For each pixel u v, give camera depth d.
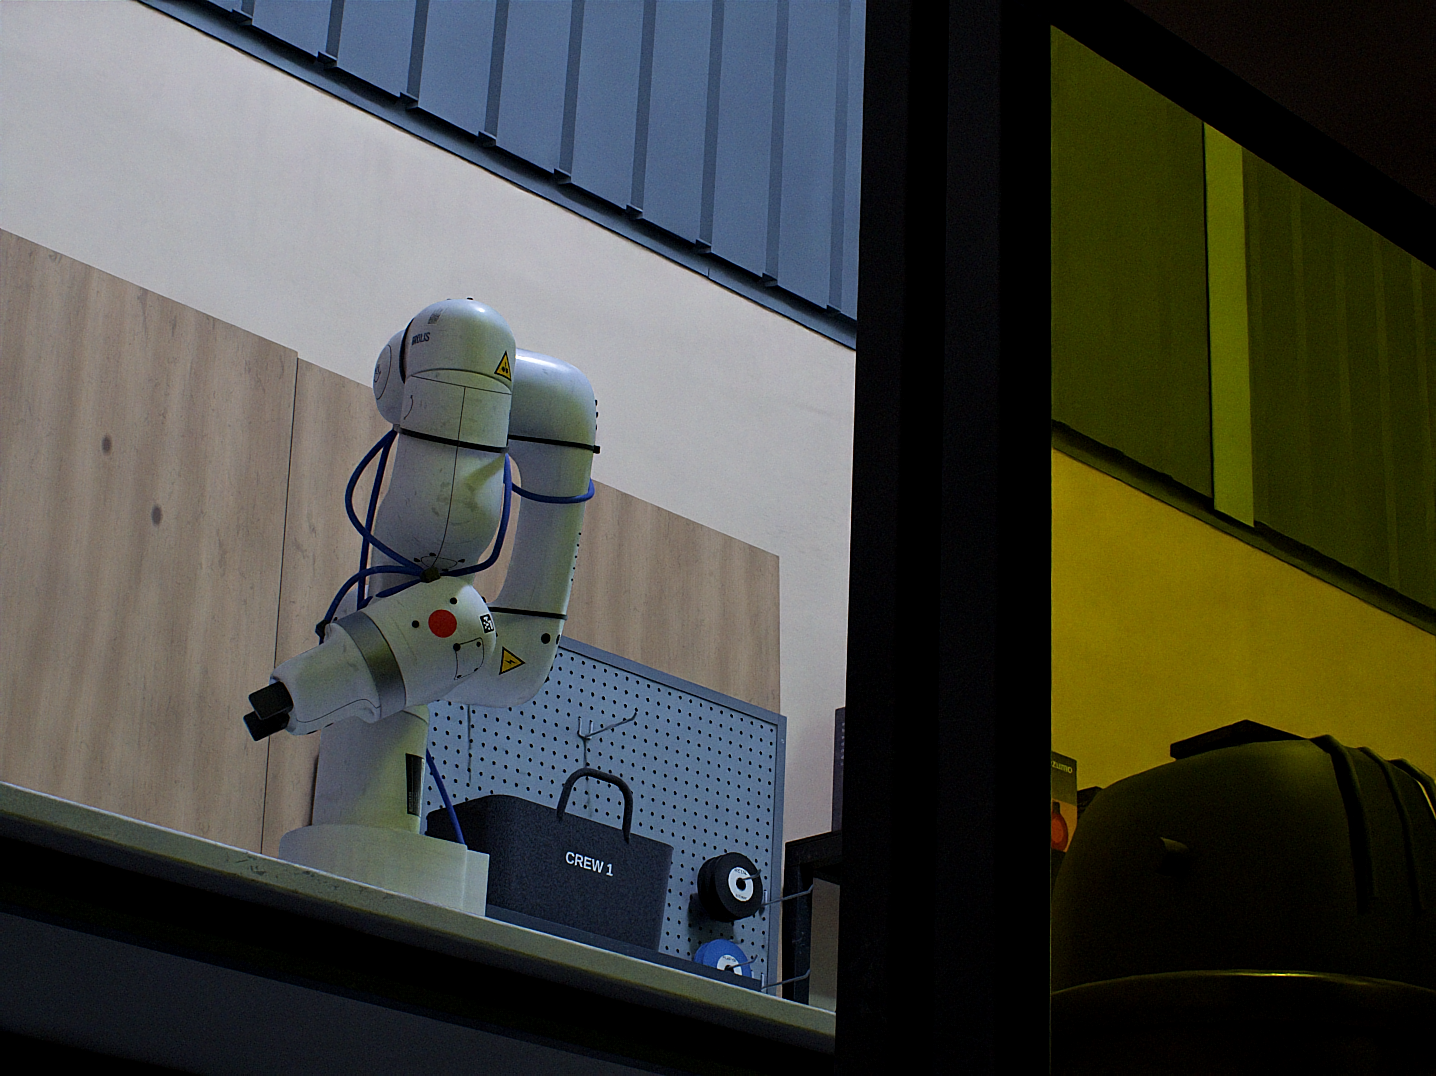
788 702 5.596
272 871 1.797
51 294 4.550
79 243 4.665
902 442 0.784
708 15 5.961
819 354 5.930
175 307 4.727
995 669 0.730
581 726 4.777
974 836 0.718
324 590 4.792
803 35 6.171
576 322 5.445
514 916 4.250
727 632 5.479
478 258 5.303
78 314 4.577
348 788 2.084
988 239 0.782
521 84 5.509
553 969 1.952
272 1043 2.220
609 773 4.795
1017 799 0.721
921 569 0.775
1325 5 0.375
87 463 4.499
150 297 4.695
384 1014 2.106
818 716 5.647
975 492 0.755
